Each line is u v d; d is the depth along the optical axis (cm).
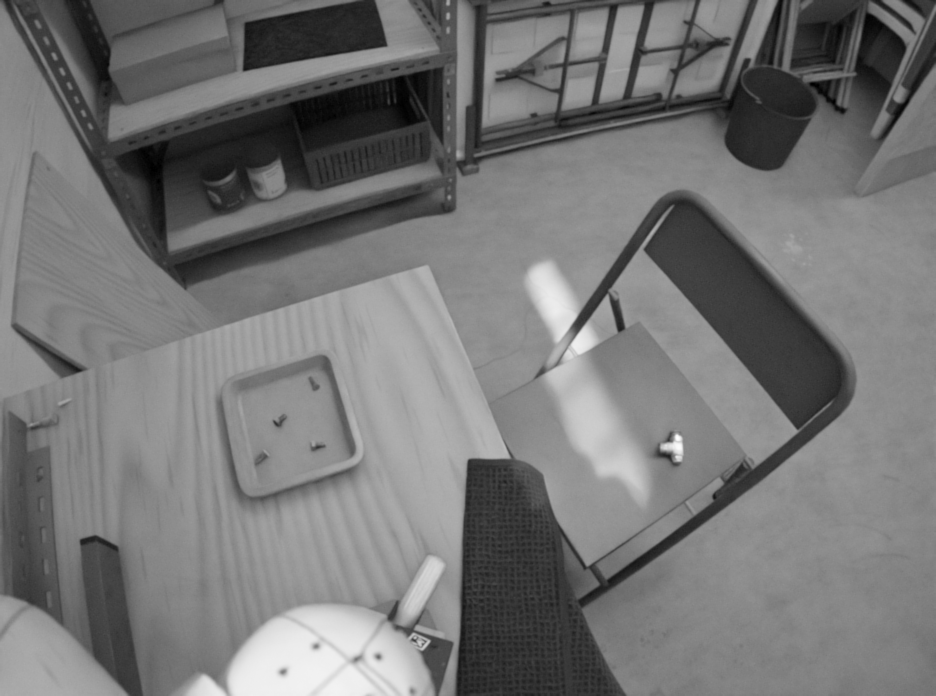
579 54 180.8
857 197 200.0
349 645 18.8
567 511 98.5
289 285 176.3
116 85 125.0
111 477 63.4
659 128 215.0
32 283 82.7
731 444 104.4
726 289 88.9
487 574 58.4
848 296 176.1
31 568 56.9
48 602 55.4
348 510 62.4
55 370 87.1
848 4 196.0
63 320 87.7
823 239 188.4
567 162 204.0
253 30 145.0
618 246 184.7
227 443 66.0
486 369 162.2
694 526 98.3
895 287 178.4
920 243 189.2
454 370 71.2
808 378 80.4
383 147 166.6
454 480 64.3
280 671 17.3
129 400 68.6
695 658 123.2
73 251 97.6
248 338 73.3
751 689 118.7
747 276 85.7
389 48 139.3
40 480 62.7
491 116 190.3
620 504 99.0
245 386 68.6
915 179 207.2
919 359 163.9
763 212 194.0
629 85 198.0
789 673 120.0
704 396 158.1
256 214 166.7
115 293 107.5
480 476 63.8
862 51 251.2
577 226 188.7
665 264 97.1
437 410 68.5
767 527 138.8
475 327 169.1
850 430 152.1
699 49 189.6
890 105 206.5
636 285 177.0
